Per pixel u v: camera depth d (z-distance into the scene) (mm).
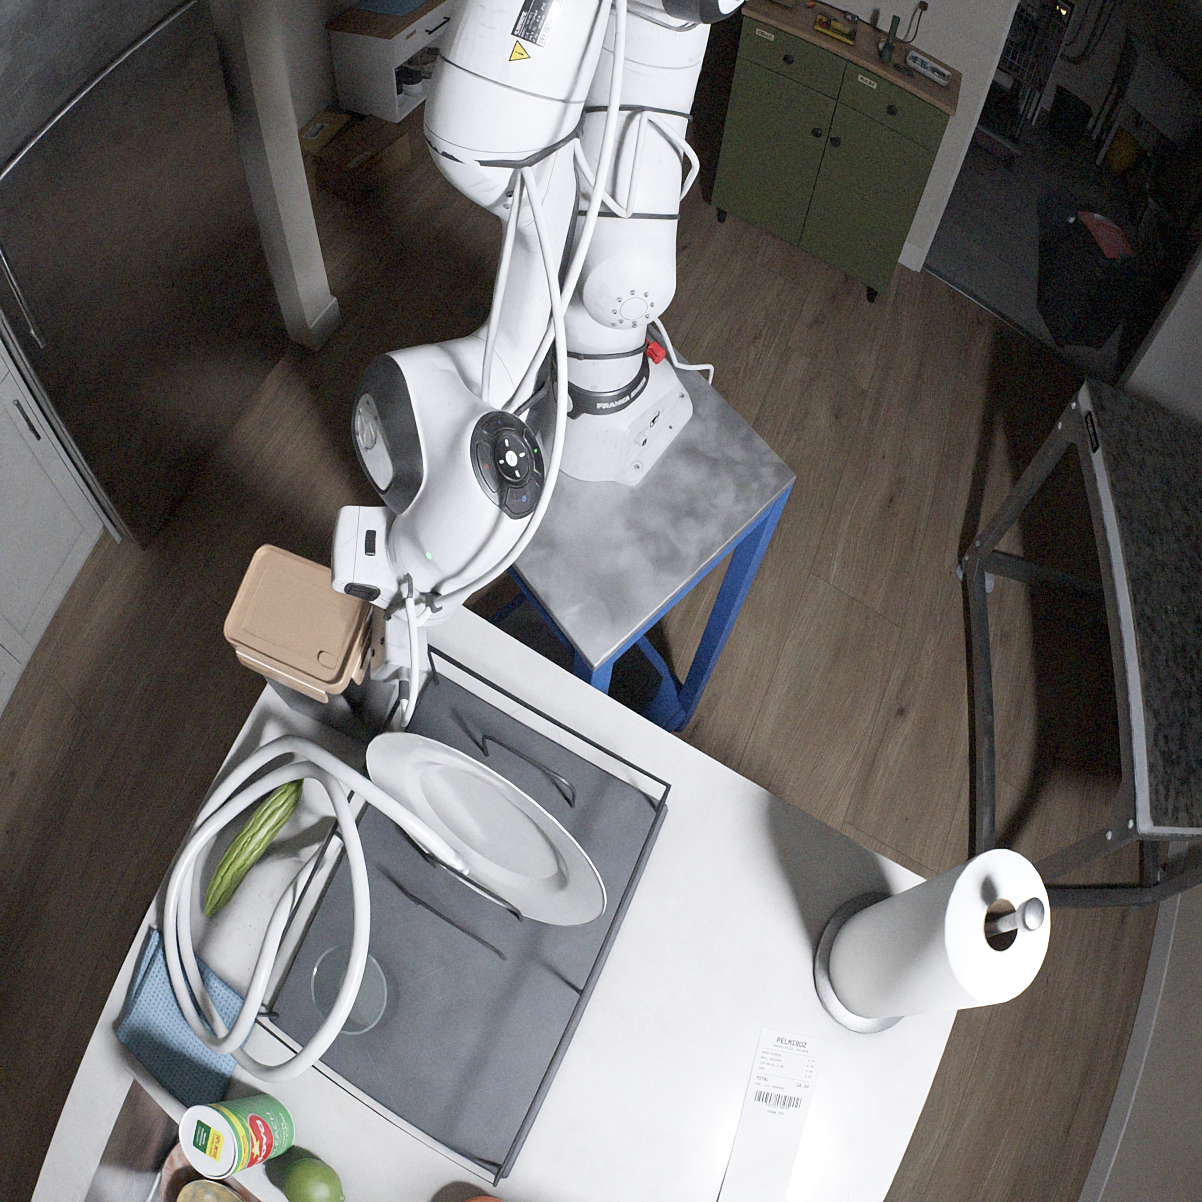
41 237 1125
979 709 1800
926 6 1801
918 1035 741
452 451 543
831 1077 722
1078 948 1622
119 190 1288
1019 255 2799
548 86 420
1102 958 1605
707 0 420
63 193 1131
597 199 424
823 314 2468
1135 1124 1258
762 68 2021
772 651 1944
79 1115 607
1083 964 1601
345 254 2458
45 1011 1366
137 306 1514
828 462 2204
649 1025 745
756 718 1868
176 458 1891
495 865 749
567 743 871
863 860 830
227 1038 606
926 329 2498
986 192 2984
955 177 2245
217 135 1503
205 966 712
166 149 1367
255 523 2002
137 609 1867
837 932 782
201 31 1267
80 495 1712
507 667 903
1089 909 1668
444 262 2451
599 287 680
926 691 1922
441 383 570
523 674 901
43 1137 1202
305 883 682
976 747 1780
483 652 909
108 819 1619
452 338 2307
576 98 443
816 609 2001
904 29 1939
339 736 854
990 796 1689
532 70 409
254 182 1759
